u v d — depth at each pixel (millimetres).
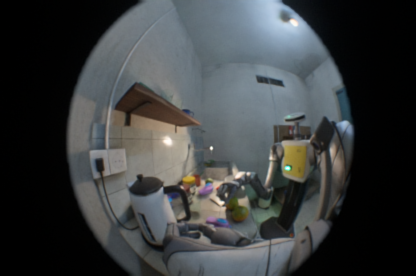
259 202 1217
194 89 1195
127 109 228
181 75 768
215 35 802
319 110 751
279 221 495
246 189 1462
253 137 1442
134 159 300
